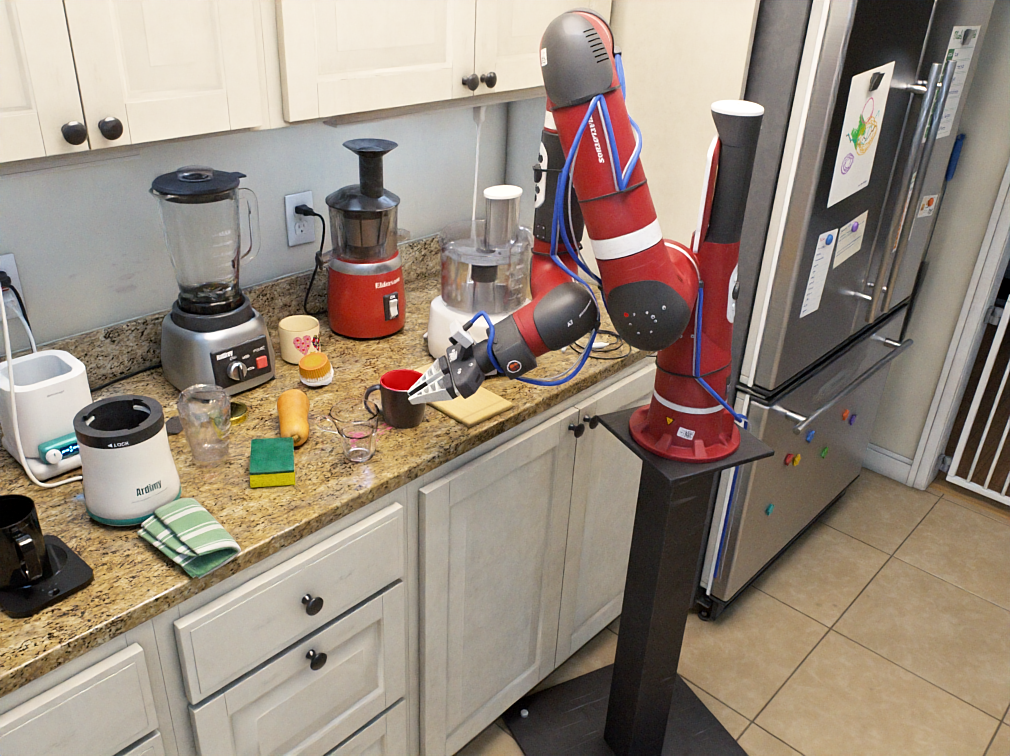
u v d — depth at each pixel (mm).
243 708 1357
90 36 1150
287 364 1774
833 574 2668
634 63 1963
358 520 1421
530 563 1858
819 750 2089
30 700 1075
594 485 1956
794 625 2463
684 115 1919
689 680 2266
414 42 1552
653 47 1918
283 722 1431
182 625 1198
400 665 1624
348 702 1552
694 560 1760
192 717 1282
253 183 1785
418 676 1721
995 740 2139
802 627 2457
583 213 1284
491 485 1653
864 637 2433
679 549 1720
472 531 1648
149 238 1659
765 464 2196
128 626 1145
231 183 1514
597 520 2022
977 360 4089
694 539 1729
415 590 1610
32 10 1090
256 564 1285
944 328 2869
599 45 1193
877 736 2133
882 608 2542
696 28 1835
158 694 1232
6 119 1111
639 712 1916
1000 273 2754
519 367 1374
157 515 1266
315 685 1459
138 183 1606
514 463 1672
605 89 1191
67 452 1382
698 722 2130
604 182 1232
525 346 1363
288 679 1412
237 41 1304
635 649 1861
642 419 1664
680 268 1375
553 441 1750
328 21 1412
